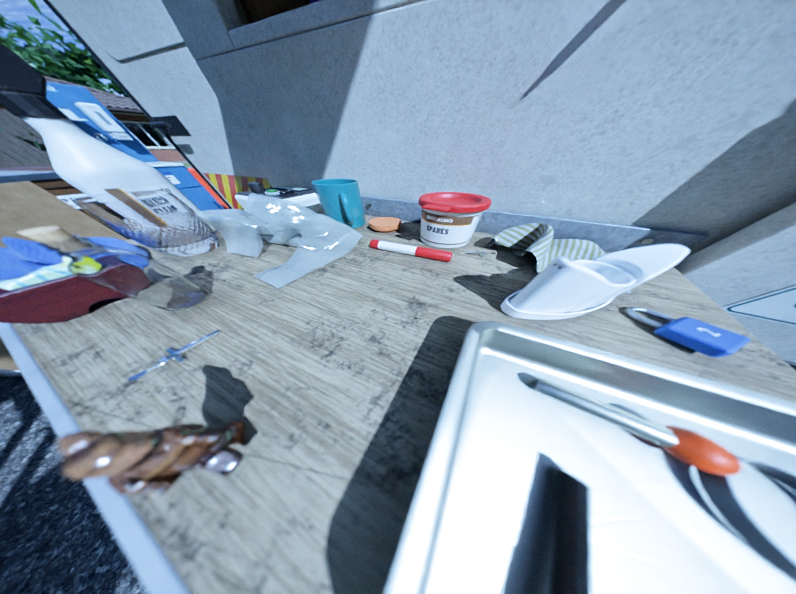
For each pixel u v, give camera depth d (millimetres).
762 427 96
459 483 85
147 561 69
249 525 76
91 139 210
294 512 79
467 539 73
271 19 238
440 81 221
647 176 215
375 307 181
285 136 363
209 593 65
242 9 301
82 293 161
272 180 482
